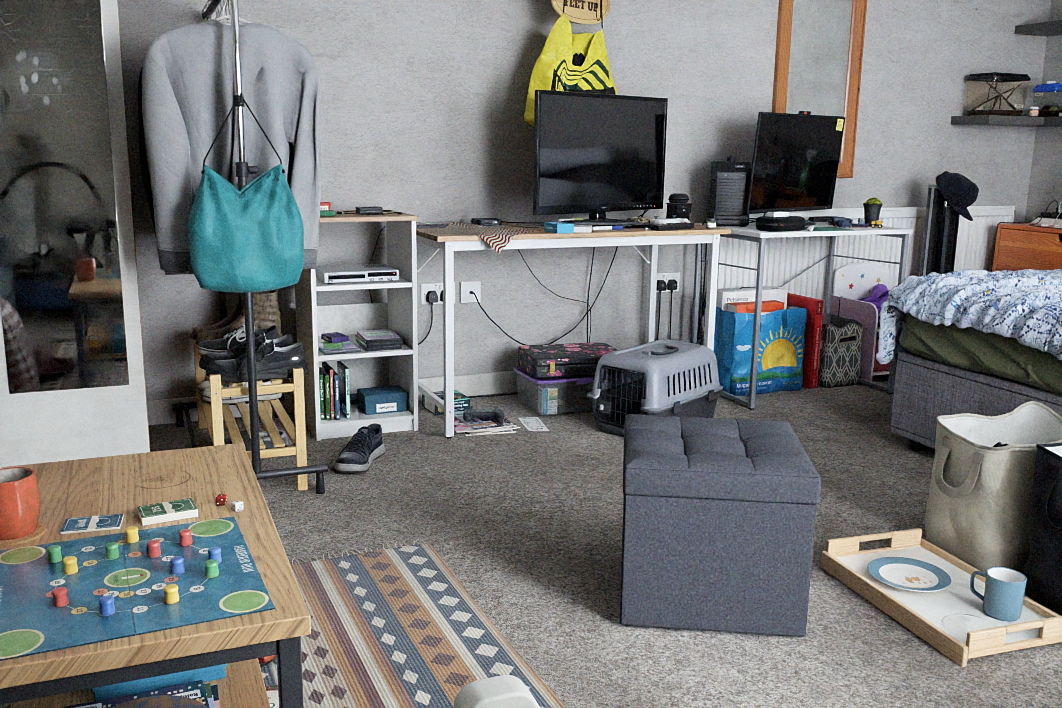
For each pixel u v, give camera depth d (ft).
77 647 3.823
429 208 12.566
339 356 11.107
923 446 11.058
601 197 12.231
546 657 6.498
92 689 4.983
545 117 11.353
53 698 5.057
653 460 6.683
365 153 12.105
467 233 11.078
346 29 11.712
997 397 9.781
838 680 6.256
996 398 9.793
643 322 14.156
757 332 12.545
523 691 1.433
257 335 10.501
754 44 13.921
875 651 6.624
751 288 13.901
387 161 12.231
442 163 12.511
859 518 9.025
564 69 12.111
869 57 14.737
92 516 5.123
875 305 14.325
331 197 12.054
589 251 13.582
